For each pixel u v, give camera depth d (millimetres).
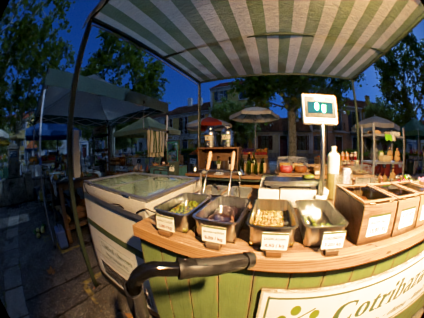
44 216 1664
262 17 1187
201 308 475
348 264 271
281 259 348
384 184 395
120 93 2365
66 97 2604
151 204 709
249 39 1586
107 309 724
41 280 521
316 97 569
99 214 866
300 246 387
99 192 839
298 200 593
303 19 1060
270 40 1585
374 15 485
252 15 1170
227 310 436
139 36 1370
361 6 510
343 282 289
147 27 1244
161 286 541
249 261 268
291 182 673
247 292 407
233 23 1302
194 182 1142
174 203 689
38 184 2612
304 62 1947
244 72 2649
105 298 825
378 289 207
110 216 803
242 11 1120
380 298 191
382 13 387
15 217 995
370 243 269
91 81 1745
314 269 312
